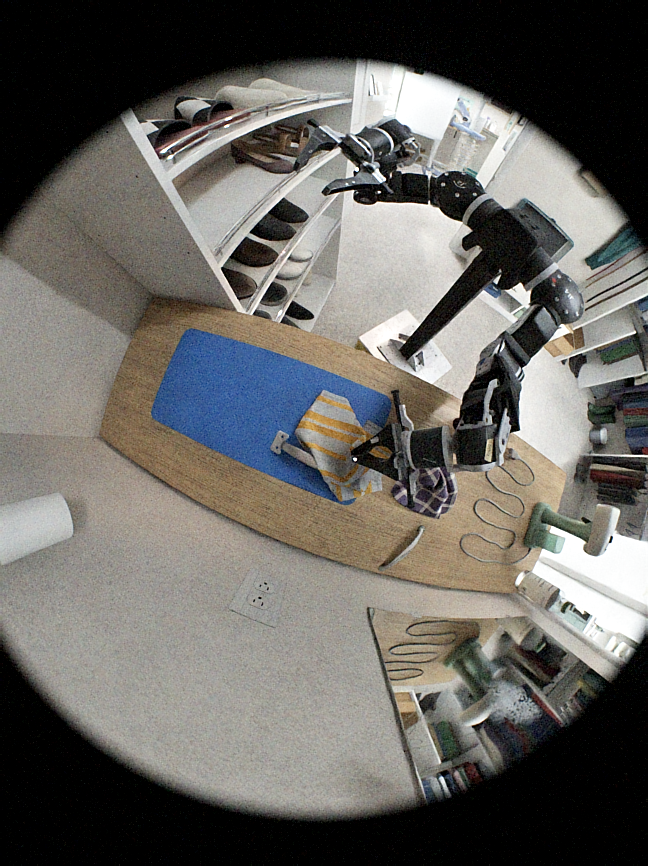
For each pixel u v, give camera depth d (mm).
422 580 455
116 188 87
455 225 1436
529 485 460
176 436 465
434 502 434
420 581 455
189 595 213
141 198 126
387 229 1427
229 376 463
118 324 413
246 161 306
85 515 211
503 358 264
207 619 190
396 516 460
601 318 696
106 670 57
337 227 822
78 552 148
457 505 460
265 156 294
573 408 1388
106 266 274
